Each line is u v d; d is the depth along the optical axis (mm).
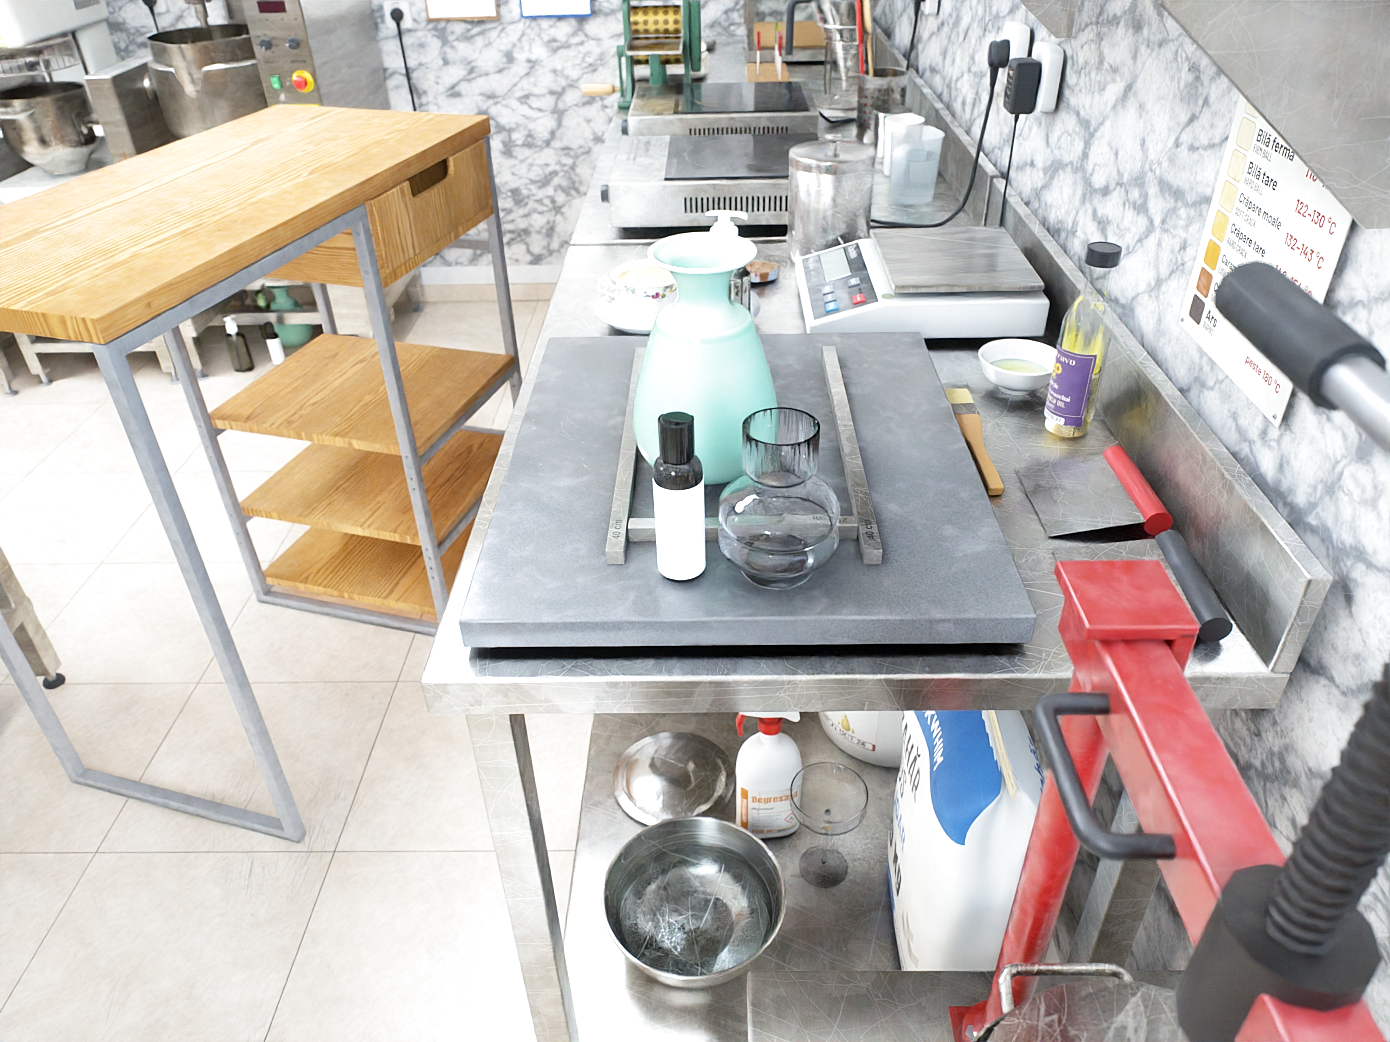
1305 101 628
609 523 902
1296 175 785
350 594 2228
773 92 2105
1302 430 800
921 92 2070
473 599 816
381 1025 1481
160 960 1575
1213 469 862
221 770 1894
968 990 862
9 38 2697
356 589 2235
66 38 2850
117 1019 1498
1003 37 1523
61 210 1545
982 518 895
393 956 1572
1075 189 1301
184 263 1339
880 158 1992
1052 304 1272
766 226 1669
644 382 891
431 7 3166
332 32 2831
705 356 851
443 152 1866
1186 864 436
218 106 2794
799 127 1978
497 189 3526
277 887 1680
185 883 1690
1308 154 646
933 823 1092
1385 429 318
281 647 2178
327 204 1569
